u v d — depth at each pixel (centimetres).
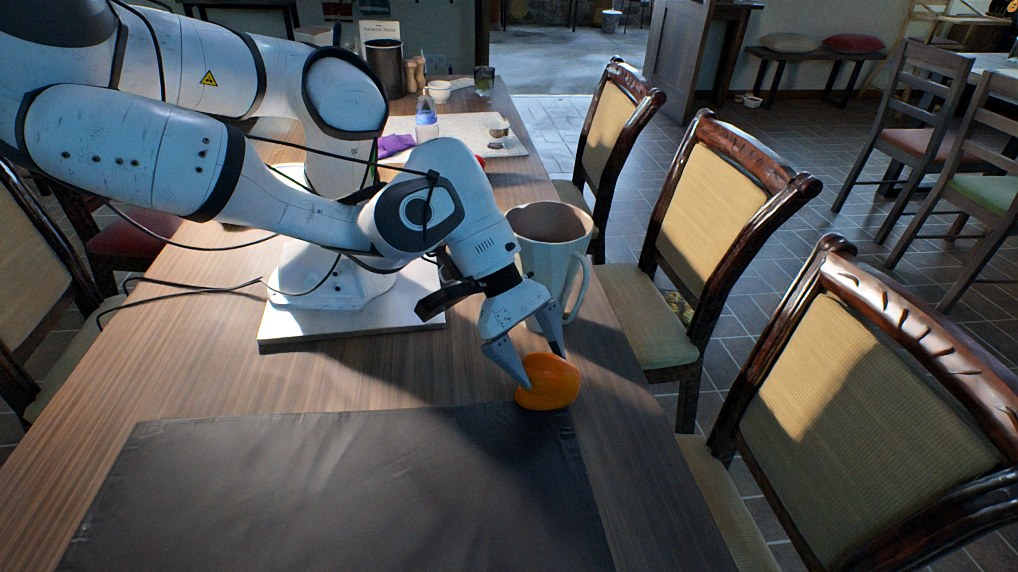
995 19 407.1
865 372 74.1
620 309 141.2
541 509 62.8
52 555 56.8
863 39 432.1
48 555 56.7
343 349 84.3
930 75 487.5
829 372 79.5
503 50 612.7
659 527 61.6
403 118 174.8
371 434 70.9
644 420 74.5
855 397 74.9
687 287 135.4
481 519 61.6
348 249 67.5
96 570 55.6
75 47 50.0
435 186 63.1
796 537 83.6
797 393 84.8
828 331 80.9
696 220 132.9
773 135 402.6
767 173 113.7
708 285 124.9
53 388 112.7
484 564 57.4
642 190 315.1
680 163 141.0
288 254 89.9
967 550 139.8
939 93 234.7
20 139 49.4
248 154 56.2
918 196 320.8
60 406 73.2
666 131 402.1
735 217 119.6
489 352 68.2
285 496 63.1
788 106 466.2
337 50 73.5
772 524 144.0
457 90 204.9
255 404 74.6
